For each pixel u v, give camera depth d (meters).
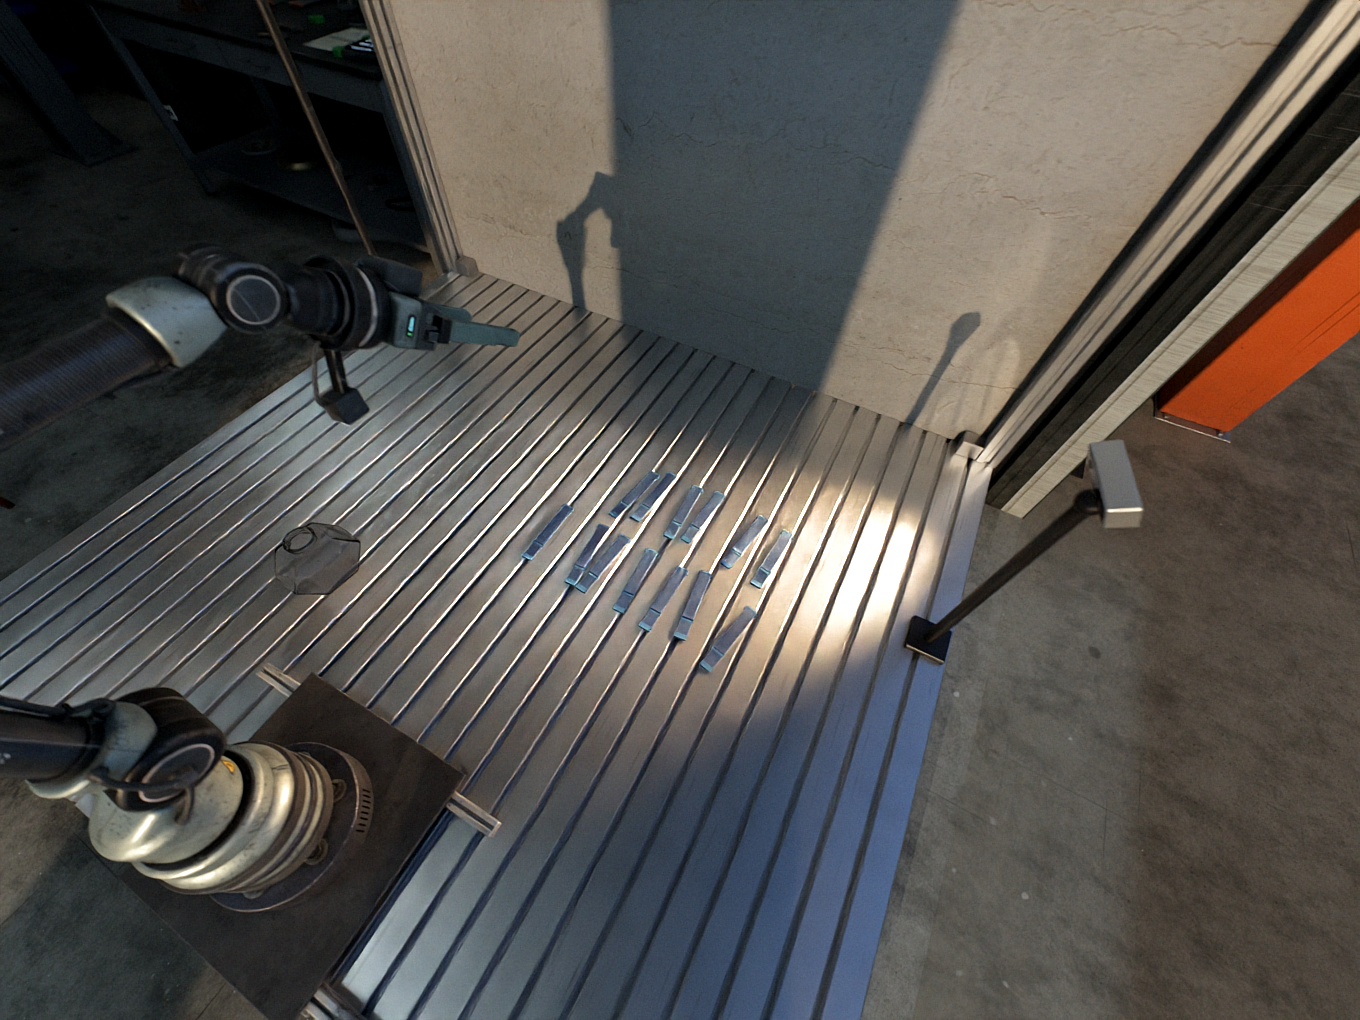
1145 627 1.704
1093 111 0.668
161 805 0.434
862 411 1.150
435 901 0.655
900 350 1.021
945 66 0.704
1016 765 1.460
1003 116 0.712
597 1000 0.597
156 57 2.963
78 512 1.880
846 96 0.777
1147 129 0.657
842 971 0.615
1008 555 1.851
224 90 3.330
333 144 3.209
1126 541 1.894
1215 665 1.635
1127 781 1.442
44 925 1.223
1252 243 1.144
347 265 0.389
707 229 1.031
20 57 3.055
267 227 3.022
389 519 0.965
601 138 1.001
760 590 0.897
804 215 0.926
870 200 0.860
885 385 1.091
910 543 0.957
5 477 1.963
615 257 1.184
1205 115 0.627
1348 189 1.026
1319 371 2.461
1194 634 1.693
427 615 0.859
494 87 1.030
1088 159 0.702
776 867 0.672
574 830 0.691
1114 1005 1.179
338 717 0.740
